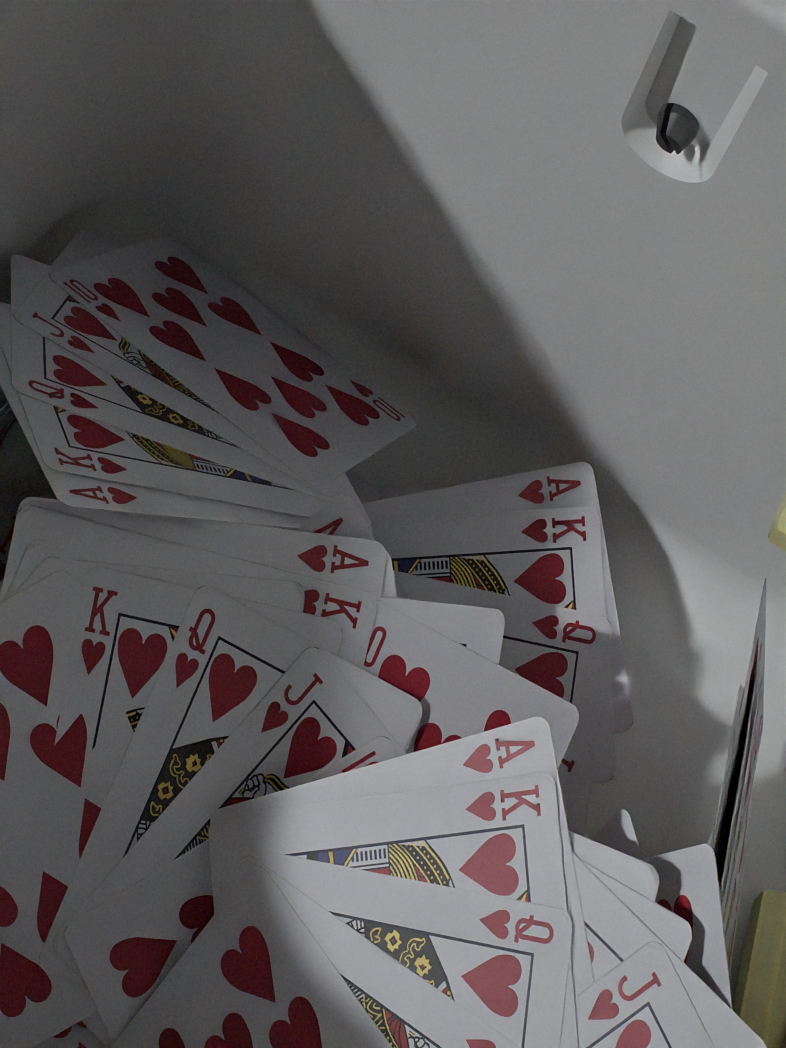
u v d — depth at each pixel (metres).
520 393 0.415
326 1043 0.348
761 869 0.428
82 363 0.373
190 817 0.364
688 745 0.432
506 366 0.408
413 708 0.373
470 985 0.338
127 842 0.361
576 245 0.350
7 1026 0.361
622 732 0.431
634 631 0.436
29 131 0.387
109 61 0.379
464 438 0.439
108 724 0.356
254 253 0.430
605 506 0.435
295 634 0.363
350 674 0.368
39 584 0.348
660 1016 0.324
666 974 0.324
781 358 0.343
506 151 0.336
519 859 0.337
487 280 0.380
